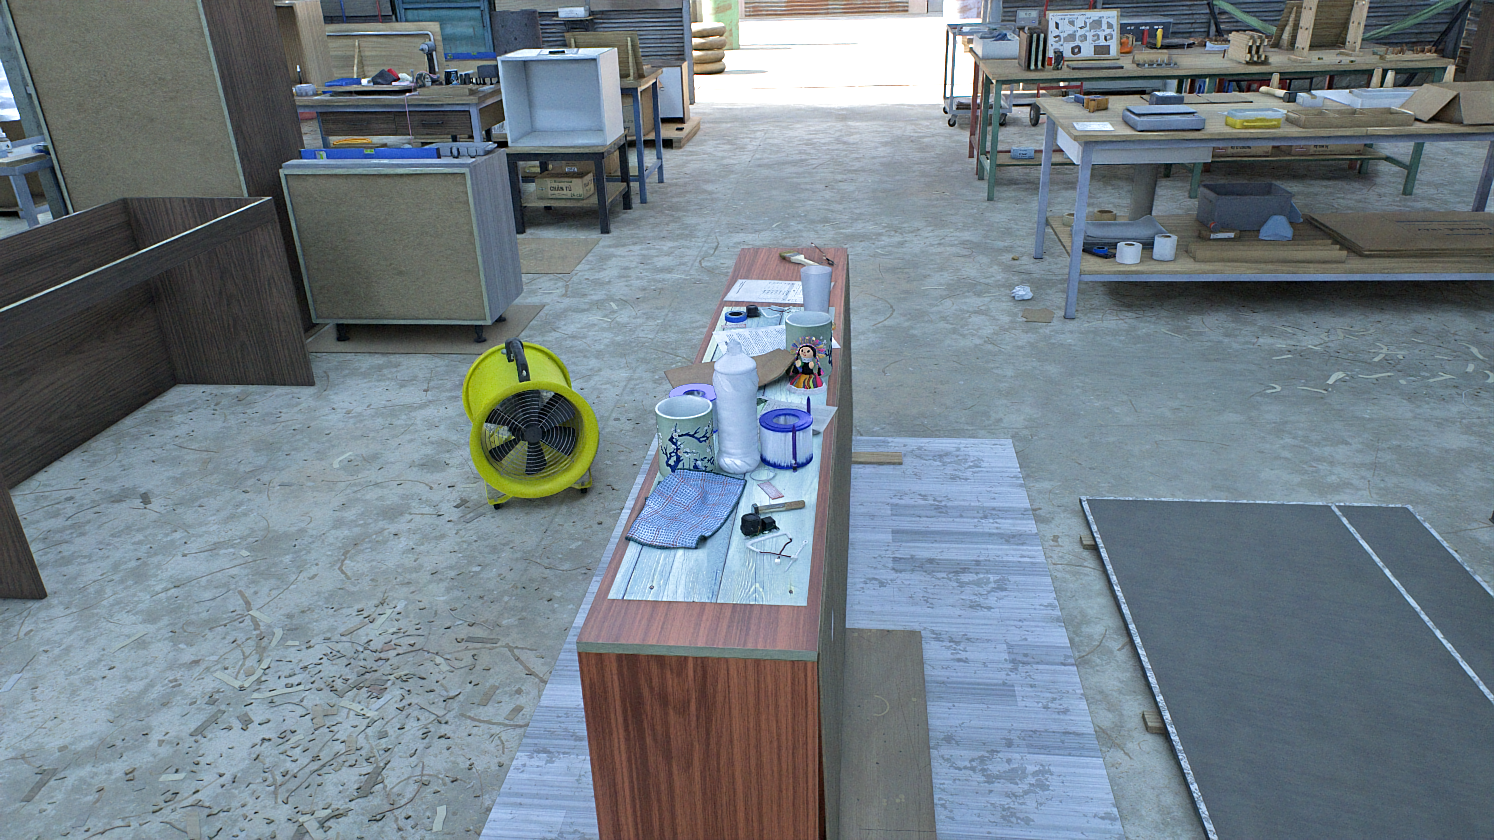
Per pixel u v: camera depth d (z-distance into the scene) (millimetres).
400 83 6452
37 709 2413
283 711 2373
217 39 4083
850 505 3138
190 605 2775
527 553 2955
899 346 4361
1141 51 6503
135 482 3441
